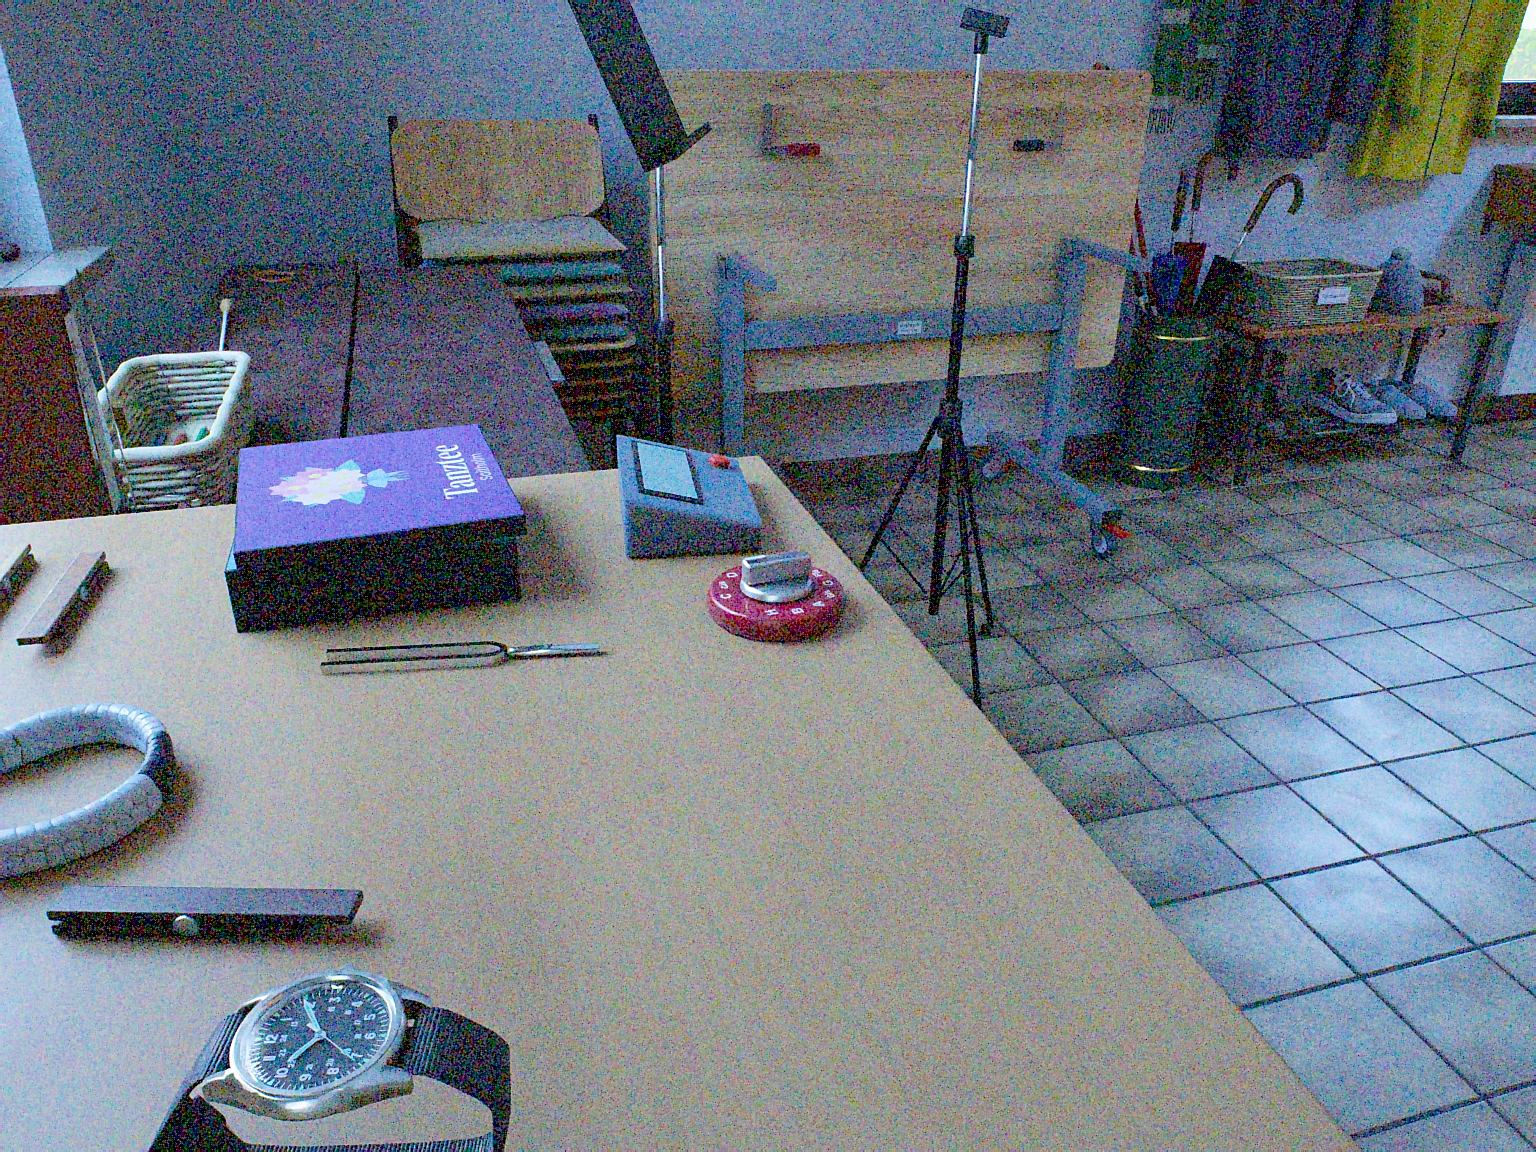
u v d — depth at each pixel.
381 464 0.587
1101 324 2.894
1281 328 3.087
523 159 2.429
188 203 2.367
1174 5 2.855
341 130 2.481
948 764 0.425
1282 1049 1.456
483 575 0.532
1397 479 3.320
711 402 2.996
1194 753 2.049
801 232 2.567
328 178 2.513
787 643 0.507
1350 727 2.132
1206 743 2.079
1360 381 3.546
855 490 3.189
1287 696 2.233
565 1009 0.317
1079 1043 0.309
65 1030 0.309
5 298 0.684
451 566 0.525
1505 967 1.589
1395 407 3.364
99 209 1.670
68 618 0.512
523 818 0.393
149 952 0.335
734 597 0.520
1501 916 1.680
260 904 0.340
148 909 0.337
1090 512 2.780
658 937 0.343
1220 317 3.208
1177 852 1.802
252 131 2.433
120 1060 0.300
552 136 2.430
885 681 0.478
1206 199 3.173
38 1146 0.277
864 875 0.369
